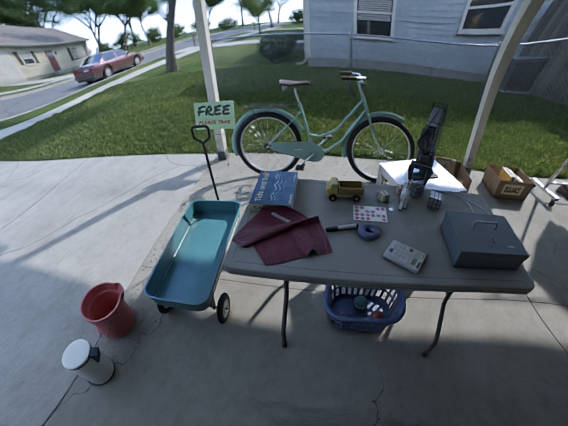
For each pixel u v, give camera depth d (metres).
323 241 1.056
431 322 1.472
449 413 1.069
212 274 1.588
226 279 1.863
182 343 1.501
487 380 1.154
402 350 1.369
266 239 1.084
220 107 2.729
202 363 1.404
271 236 1.087
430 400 1.128
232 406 1.212
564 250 1.754
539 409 1.053
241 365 1.393
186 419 1.154
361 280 0.907
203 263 1.657
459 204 1.171
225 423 1.142
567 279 1.559
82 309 1.396
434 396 1.139
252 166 2.786
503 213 2.151
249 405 1.215
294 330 1.544
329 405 1.188
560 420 1.027
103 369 1.249
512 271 0.845
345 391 1.237
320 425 1.113
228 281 1.849
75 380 1.285
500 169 2.437
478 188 2.474
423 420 1.064
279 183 1.300
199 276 1.581
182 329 1.575
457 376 1.194
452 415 1.061
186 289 1.511
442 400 1.118
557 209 2.135
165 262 1.615
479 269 0.875
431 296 1.613
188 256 1.707
